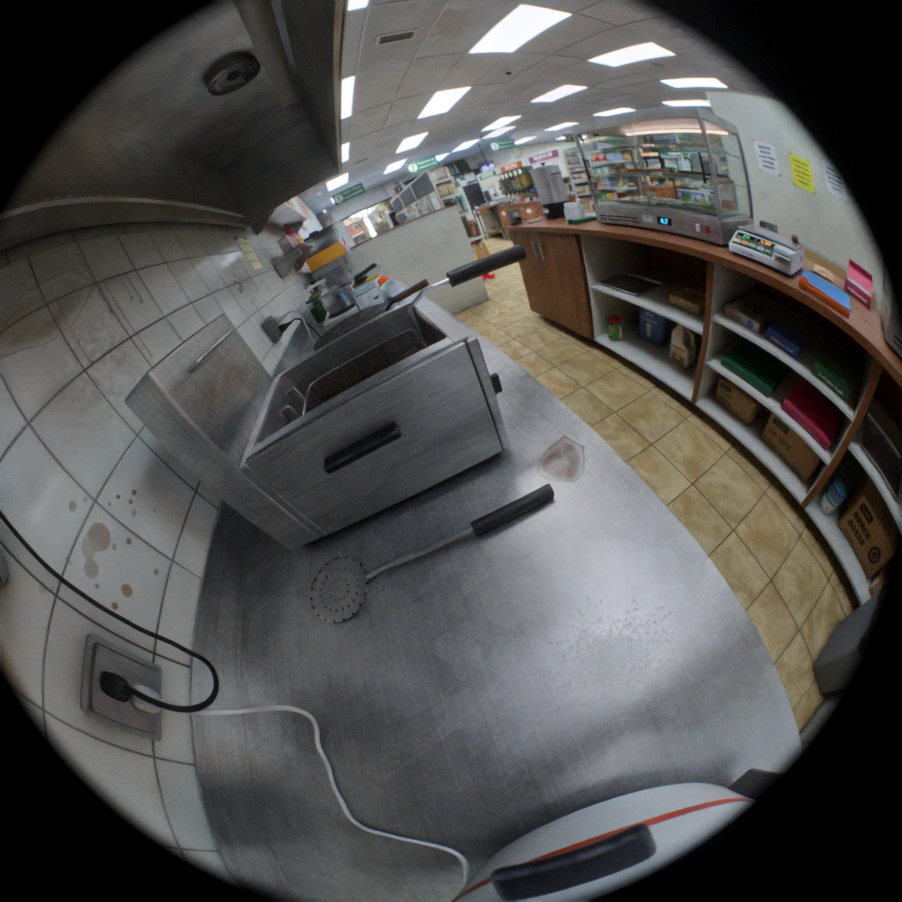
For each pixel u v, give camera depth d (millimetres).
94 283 247
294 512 377
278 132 849
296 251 1444
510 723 184
